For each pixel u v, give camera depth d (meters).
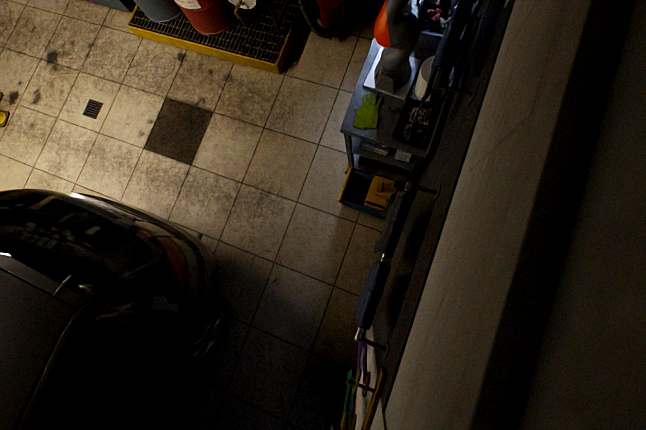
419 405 0.593
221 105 3.123
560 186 0.323
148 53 3.353
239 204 2.920
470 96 1.149
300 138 2.945
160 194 3.052
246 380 2.647
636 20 0.321
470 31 2.307
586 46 0.344
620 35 0.341
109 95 3.333
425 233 1.180
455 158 1.081
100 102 3.340
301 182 2.872
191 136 3.116
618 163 0.276
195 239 2.320
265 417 2.577
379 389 0.974
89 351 1.491
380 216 2.638
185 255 2.059
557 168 0.327
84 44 3.496
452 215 0.863
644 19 0.308
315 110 2.972
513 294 0.313
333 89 2.982
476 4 1.925
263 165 2.952
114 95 3.324
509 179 0.525
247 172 2.963
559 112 0.337
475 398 0.306
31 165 3.323
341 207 2.781
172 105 3.207
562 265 0.305
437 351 0.595
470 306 0.506
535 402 0.278
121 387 1.670
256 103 3.072
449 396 0.468
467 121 1.094
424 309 0.816
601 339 0.230
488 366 0.306
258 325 2.710
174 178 3.060
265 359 2.654
